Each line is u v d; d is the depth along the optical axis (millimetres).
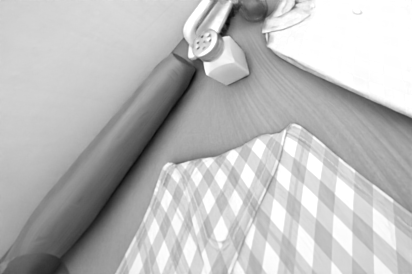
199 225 128
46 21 189
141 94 191
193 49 168
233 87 208
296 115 156
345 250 95
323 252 98
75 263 147
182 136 190
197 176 147
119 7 248
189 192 145
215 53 163
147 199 159
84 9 216
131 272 126
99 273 135
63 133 212
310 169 125
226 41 191
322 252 98
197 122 194
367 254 91
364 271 88
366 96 132
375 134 124
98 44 232
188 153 173
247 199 126
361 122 132
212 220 127
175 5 329
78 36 214
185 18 353
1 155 174
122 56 259
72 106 217
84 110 228
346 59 150
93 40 227
